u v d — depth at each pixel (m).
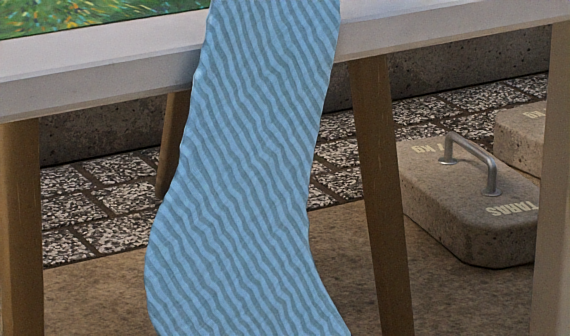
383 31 0.770
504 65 2.824
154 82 0.716
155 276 0.732
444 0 0.788
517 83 2.817
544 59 2.864
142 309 2.037
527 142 2.433
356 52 0.766
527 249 2.154
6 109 0.684
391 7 0.777
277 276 0.773
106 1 0.777
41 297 1.628
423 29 0.782
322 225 2.275
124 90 0.709
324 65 0.752
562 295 1.417
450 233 2.184
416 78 2.739
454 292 2.089
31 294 1.621
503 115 2.501
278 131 0.748
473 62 2.788
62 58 0.702
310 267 0.786
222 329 0.762
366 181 1.812
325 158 2.493
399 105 2.710
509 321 2.018
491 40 2.792
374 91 1.780
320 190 2.379
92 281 2.107
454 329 1.997
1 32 0.732
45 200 2.334
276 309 0.779
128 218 2.280
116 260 2.165
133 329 1.988
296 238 0.775
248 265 0.760
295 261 0.778
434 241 2.230
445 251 2.201
